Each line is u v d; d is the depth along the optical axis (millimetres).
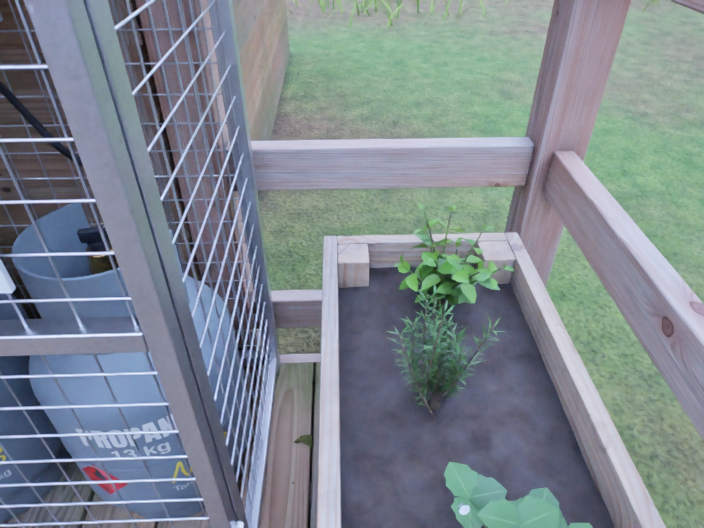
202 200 993
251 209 970
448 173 1004
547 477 567
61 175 954
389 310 785
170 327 471
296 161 977
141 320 458
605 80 878
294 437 1120
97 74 338
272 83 2463
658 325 649
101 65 344
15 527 966
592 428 568
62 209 767
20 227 1019
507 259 804
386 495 554
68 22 308
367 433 615
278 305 1200
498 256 807
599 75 872
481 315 776
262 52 2166
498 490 507
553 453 594
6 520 983
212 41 888
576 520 531
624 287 725
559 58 862
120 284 447
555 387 665
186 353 518
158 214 441
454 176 1009
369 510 542
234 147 892
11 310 869
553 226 1060
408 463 584
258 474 986
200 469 609
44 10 303
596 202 808
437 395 644
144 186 411
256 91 1967
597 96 894
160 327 464
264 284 1083
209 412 594
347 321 767
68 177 931
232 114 840
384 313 780
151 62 833
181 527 966
